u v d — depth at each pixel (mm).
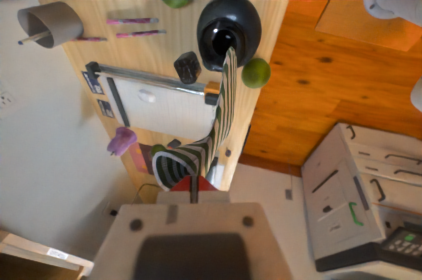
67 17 433
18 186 506
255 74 397
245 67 408
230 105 245
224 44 415
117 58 524
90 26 472
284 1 349
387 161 1167
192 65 438
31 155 523
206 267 65
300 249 1438
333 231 1190
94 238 901
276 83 1376
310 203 1557
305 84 1332
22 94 468
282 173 1925
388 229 878
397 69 1135
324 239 1264
